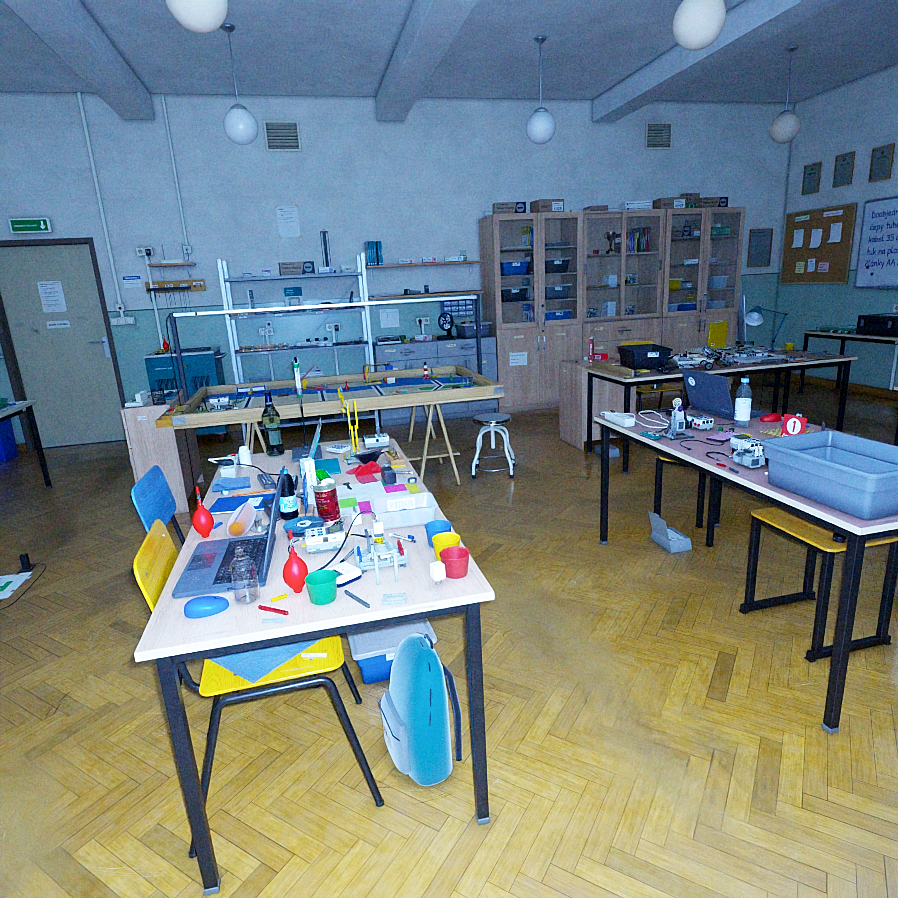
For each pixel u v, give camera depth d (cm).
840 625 180.7
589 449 500.1
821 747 184.5
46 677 240.4
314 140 605.0
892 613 252.3
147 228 589.5
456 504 403.8
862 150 639.8
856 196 652.6
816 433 208.2
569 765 182.9
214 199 597.0
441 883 149.1
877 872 145.9
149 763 192.8
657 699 209.1
